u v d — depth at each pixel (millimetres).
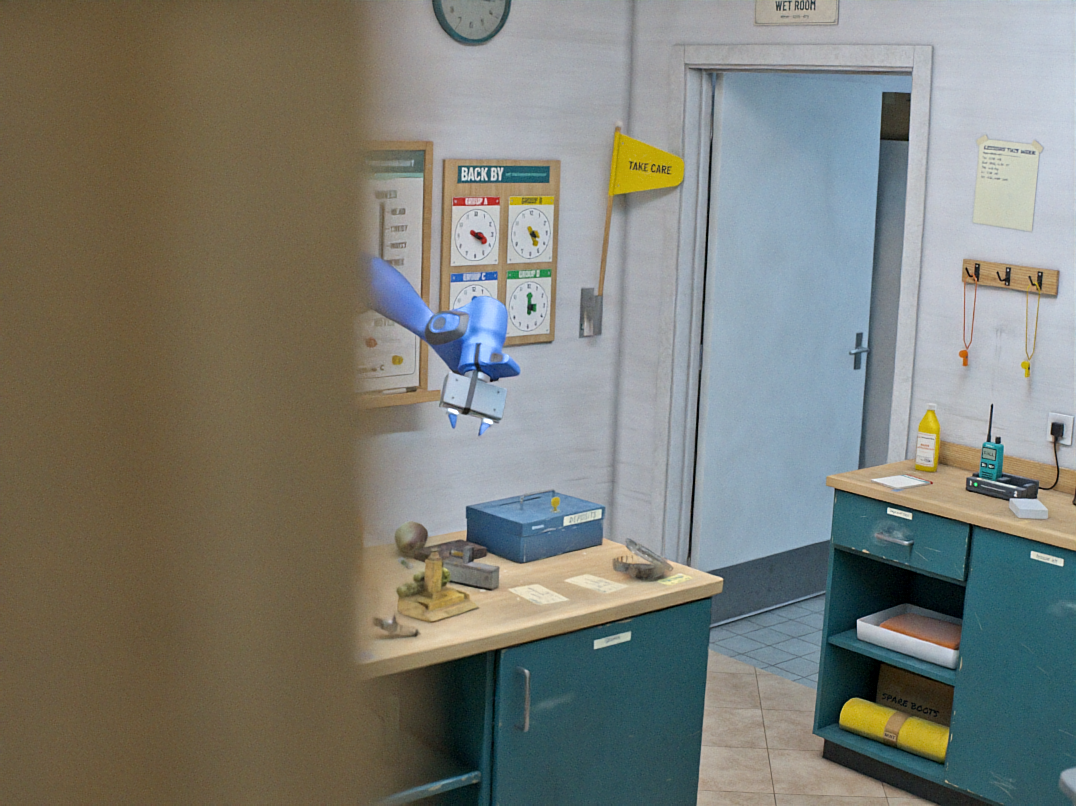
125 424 181
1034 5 4122
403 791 2849
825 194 5748
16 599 176
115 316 178
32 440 174
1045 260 4193
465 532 3563
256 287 190
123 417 181
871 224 5974
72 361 176
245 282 189
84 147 172
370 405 204
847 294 5940
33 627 178
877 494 4196
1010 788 3922
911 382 4600
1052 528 3805
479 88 5039
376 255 200
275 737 203
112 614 184
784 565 5953
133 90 175
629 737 3161
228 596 194
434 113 4942
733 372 5554
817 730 4483
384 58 196
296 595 201
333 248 196
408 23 197
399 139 199
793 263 5684
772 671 5281
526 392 5391
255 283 190
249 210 187
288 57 187
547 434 5487
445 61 4934
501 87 5096
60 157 170
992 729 3958
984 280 4345
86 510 180
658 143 5374
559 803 3063
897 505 4159
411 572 3237
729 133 5334
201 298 185
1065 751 3776
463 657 2956
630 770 3181
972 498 4109
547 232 5300
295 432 197
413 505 5158
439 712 3040
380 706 213
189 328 185
